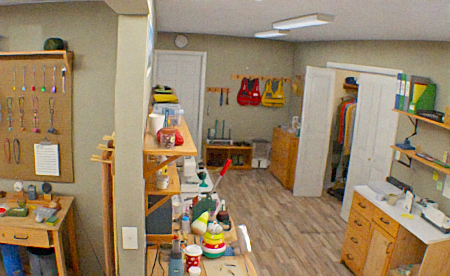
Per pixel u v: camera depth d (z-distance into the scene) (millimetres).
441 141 2949
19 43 2489
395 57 3691
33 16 2462
